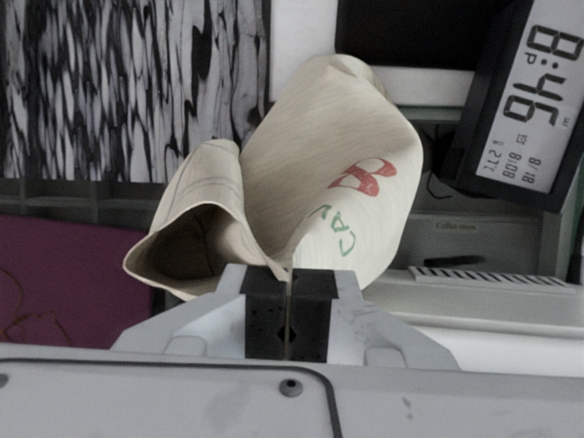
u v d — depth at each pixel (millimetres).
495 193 248
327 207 129
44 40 294
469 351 187
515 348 186
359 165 173
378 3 273
